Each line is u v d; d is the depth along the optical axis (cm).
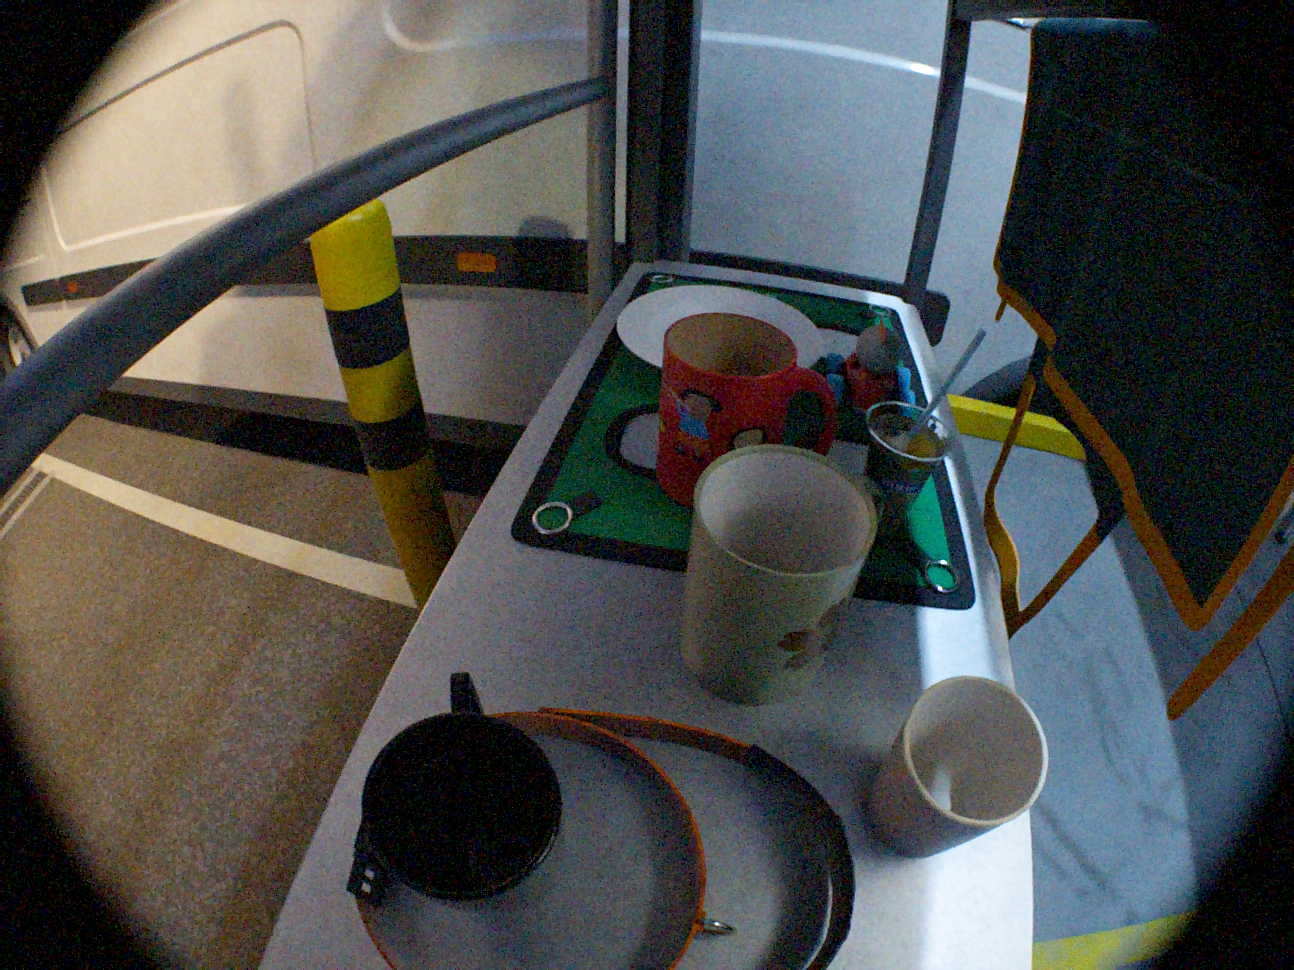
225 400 162.6
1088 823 52.1
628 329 63.0
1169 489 28.3
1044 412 111.0
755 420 41.9
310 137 104.2
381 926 23.5
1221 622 72.5
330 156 106.4
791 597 28.6
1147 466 31.4
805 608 29.3
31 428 12.5
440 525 101.5
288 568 149.0
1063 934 42.3
